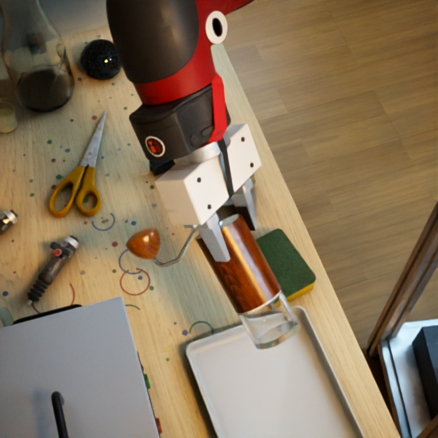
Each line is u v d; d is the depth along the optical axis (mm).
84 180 1140
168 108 750
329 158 2209
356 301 1992
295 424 973
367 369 1011
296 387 996
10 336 794
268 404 985
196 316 1047
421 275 1504
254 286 862
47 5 1225
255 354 1018
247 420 975
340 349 1025
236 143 842
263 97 2317
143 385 768
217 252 846
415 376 1740
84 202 1135
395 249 2066
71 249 1075
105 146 1184
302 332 1033
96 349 787
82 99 1229
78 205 1118
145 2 719
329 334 1035
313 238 2082
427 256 1413
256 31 2446
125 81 1247
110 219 1121
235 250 855
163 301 1058
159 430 910
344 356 1020
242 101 1227
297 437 965
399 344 1777
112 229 1113
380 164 2199
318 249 2065
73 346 788
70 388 767
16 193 1143
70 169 1164
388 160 2206
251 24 2461
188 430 972
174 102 760
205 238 839
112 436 744
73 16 1262
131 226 1116
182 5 729
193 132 769
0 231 1092
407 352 1768
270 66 2376
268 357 1016
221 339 1023
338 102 2308
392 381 1745
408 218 2113
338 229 2095
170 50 734
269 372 1006
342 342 1029
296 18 2474
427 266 1470
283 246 1064
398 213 2120
